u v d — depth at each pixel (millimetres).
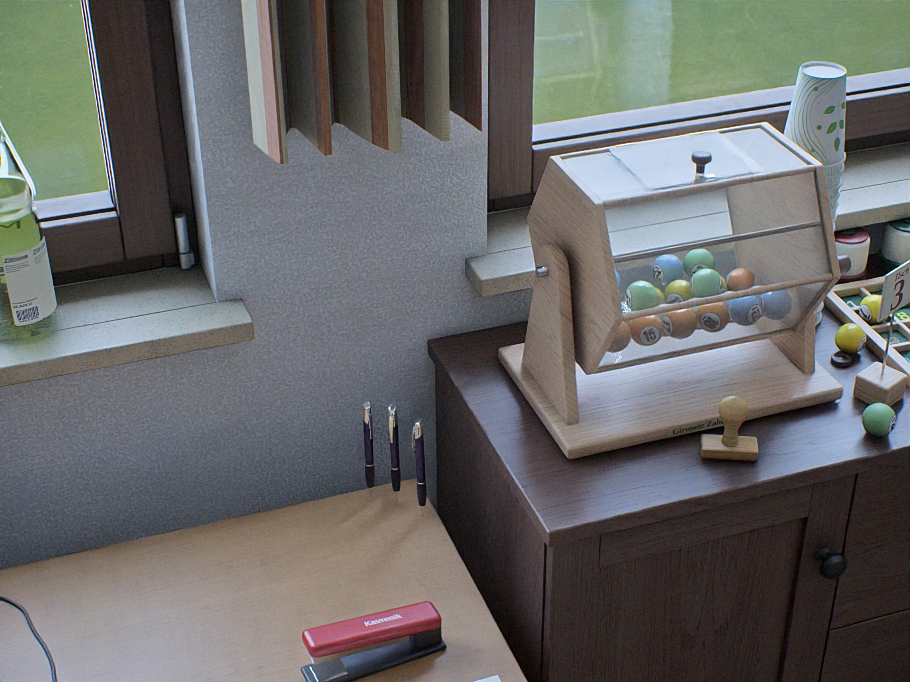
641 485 1546
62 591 1574
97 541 1807
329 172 1650
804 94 1662
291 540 1643
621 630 1628
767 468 1570
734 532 1595
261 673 1467
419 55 1529
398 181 1686
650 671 1682
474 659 1481
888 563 1714
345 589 1573
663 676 1695
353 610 1544
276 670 1470
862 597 1731
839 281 1884
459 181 1713
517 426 1641
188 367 1721
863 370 1674
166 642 1506
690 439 1616
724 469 1569
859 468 1591
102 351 1602
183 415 1753
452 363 1753
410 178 1689
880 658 1807
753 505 1583
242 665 1477
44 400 1678
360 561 1612
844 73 1666
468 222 1747
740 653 1721
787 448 1600
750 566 1646
